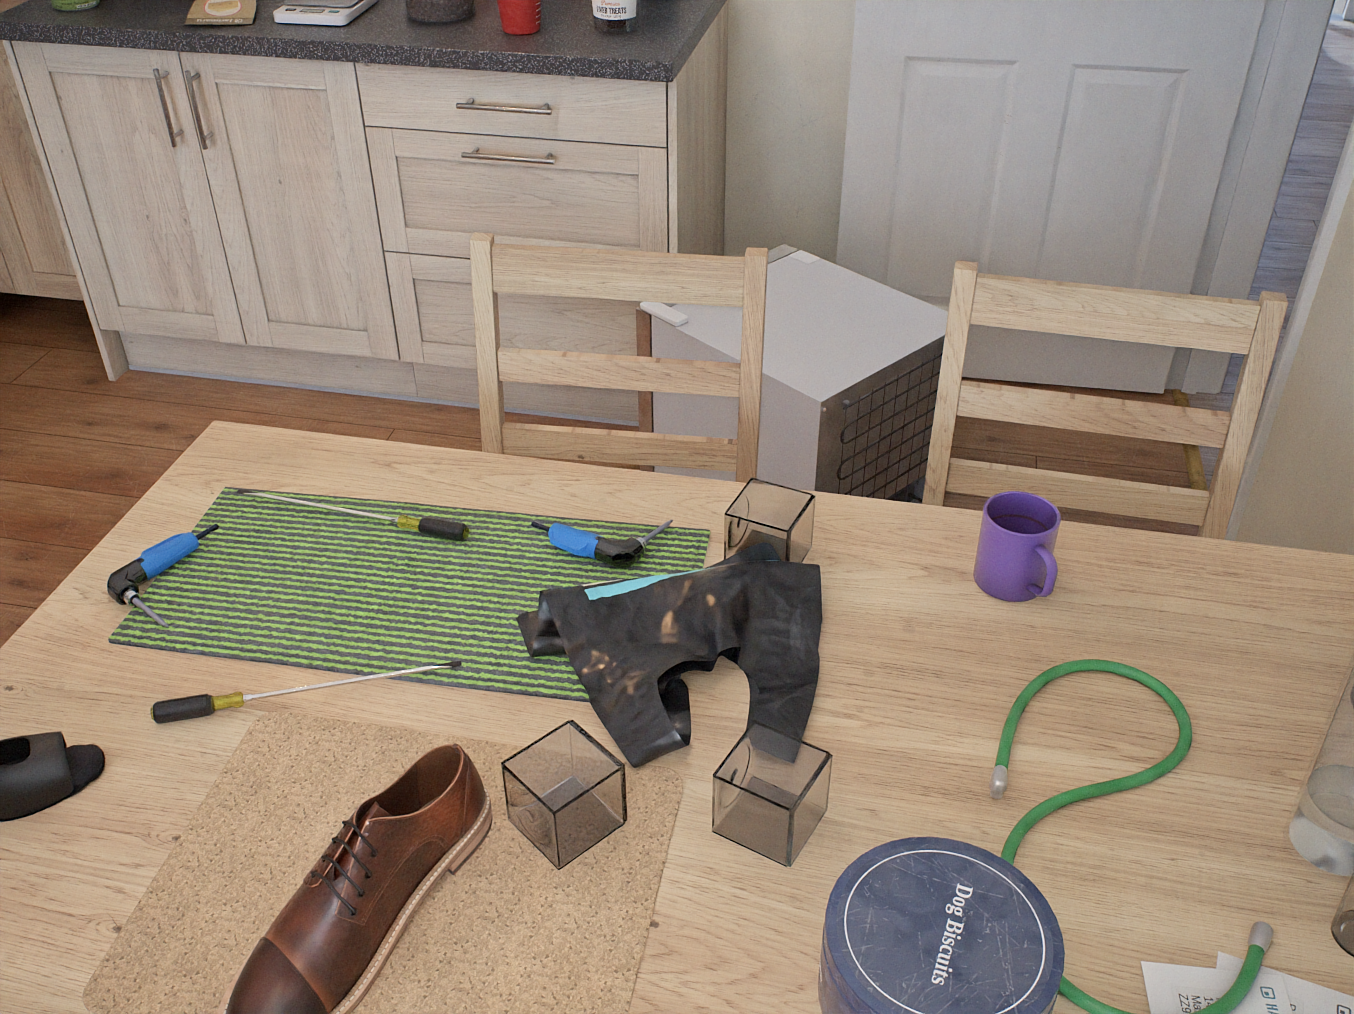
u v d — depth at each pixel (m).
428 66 2.534
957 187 2.943
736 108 3.085
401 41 2.545
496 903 1.080
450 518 1.518
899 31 2.760
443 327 2.952
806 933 1.057
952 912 0.972
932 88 2.821
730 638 1.266
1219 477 1.719
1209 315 1.629
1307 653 1.325
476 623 1.366
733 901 1.083
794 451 2.314
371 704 1.275
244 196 2.858
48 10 2.744
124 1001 1.009
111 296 3.096
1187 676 1.299
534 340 2.919
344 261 2.903
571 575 1.430
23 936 1.060
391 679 1.303
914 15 2.735
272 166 2.798
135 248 3.006
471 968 1.030
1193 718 1.252
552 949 1.044
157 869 1.114
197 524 1.512
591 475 1.595
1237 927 1.059
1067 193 2.906
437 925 1.063
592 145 2.601
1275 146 2.796
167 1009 1.003
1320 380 1.976
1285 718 1.251
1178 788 1.180
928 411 2.454
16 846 1.135
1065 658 1.322
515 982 1.020
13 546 2.703
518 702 1.276
